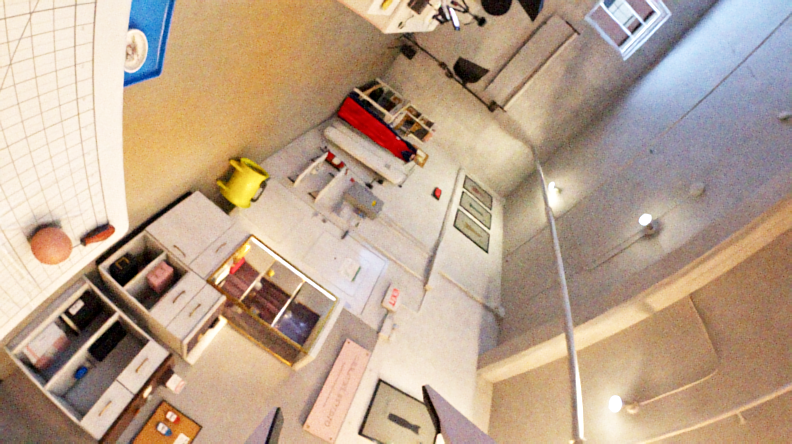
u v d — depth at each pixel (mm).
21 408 1106
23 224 279
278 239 3290
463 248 5245
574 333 2835
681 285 2155
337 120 5468
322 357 2765
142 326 1990
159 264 2043
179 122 1791
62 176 316
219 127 2322
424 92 6731
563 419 2508
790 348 1147
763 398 1029
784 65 1994
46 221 321
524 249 5309
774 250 1578
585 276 3583
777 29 1981
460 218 5777
